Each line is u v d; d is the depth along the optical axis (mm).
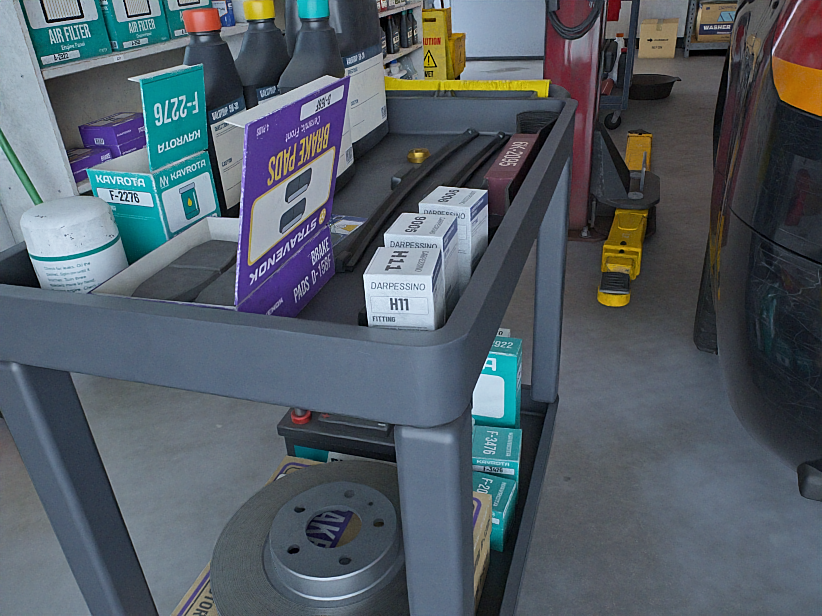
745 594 1155
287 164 489
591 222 2552
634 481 1409
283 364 464
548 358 1219
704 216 2691
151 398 1781
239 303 494
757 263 854
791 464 946
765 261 838
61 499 644
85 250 561
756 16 1246
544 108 1048
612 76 4306
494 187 754
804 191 777
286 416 1098
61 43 1861
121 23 2061
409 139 1101
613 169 2464
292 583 790
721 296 984
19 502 1459
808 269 779
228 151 763
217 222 665
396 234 492
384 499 872
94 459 664
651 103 4538
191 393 1791
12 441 1651
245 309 498
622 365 1791
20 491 1490
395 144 1078
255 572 820
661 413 1603
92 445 660
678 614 1128
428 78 4934
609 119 3944
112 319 497
